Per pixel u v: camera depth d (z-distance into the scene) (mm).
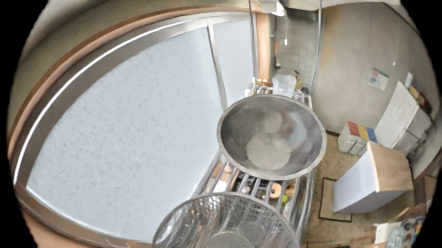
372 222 739
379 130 1129
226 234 190
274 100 311
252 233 182
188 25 311
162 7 140
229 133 294
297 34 1181
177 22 270
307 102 1364
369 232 670
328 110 1682
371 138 1194
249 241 175
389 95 830
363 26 585
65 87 97
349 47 909
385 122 975
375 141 1139
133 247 257
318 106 1736
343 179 1100
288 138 304
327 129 1915
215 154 714
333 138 1854
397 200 622
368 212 876
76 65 103
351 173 968
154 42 241
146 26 201
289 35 1240
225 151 223
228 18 551
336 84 1349
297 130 287
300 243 538
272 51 1192
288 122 307
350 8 540
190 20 336
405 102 483
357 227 832
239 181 732
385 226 322
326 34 986
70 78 100
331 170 1511
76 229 102
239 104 308
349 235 821
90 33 68
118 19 92
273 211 142
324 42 1073
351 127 1417
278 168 265
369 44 681
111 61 168
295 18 1041
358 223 861
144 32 204
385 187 439
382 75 777
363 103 1236
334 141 1811
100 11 62
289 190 935
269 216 151
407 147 532
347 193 933
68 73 93
